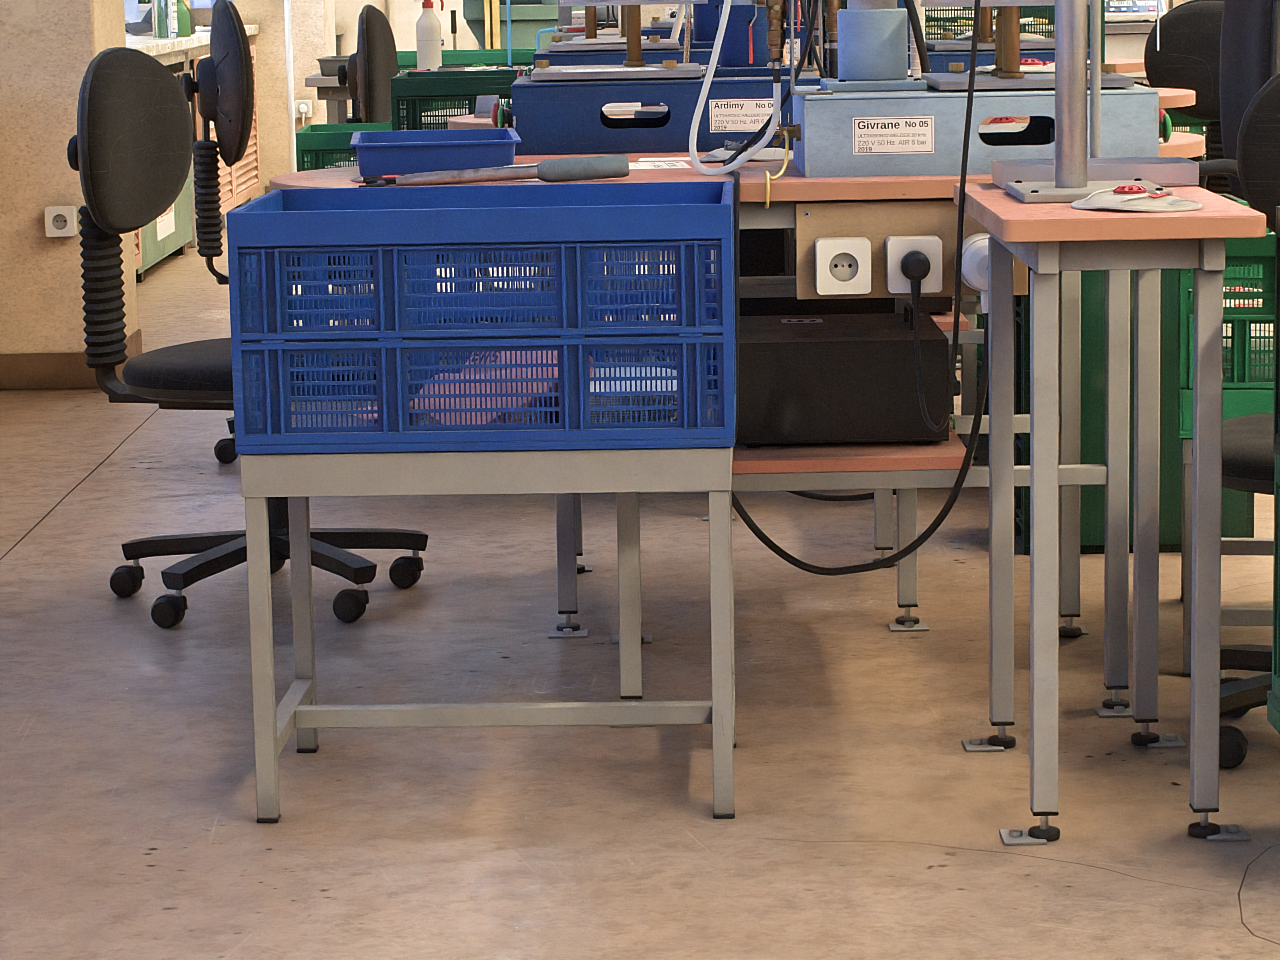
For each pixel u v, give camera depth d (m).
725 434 3.933
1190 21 8.159
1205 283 3.780
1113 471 4.482
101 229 5.369
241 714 4.622
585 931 3.563
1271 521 6.000
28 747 4.450
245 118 6.663
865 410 4.564
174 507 6.391
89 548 5.960
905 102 4.448
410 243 3.909
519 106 5.074
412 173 4.611
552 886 3.738
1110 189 3.878
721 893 3.697
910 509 5.100
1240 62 6.346
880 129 4.453
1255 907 3.601
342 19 16.083
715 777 4.008
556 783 4.203
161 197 5.451
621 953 3.482
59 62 8.096
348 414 4.206
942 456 4.484
